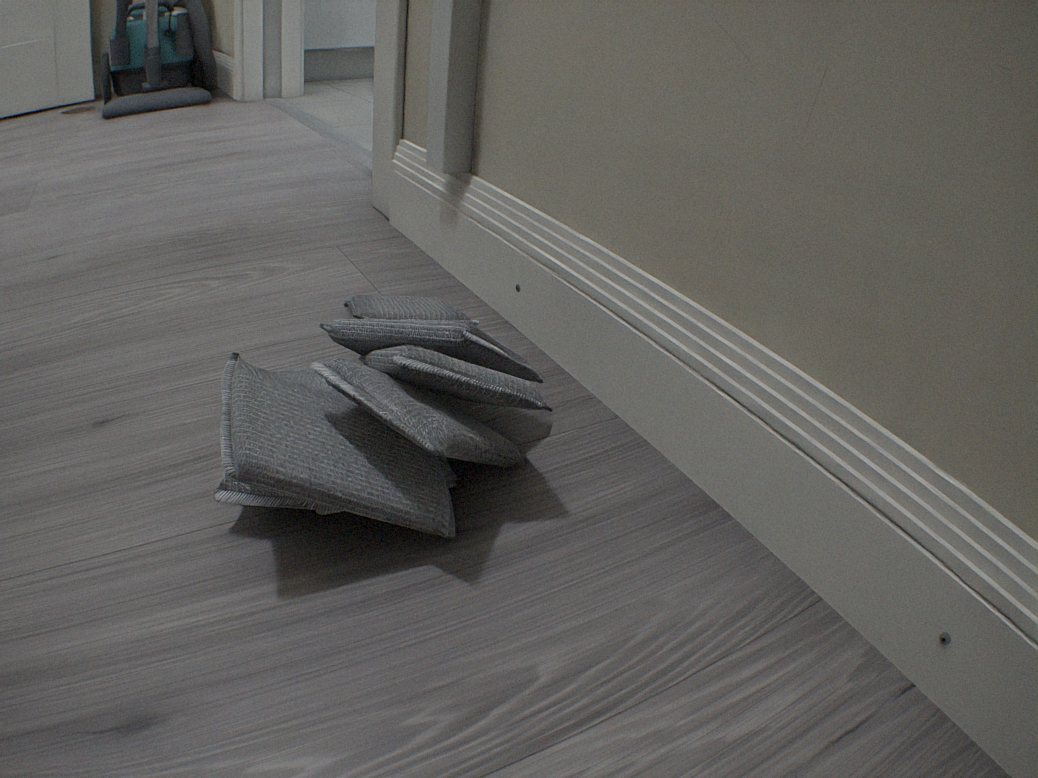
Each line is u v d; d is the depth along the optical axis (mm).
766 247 360
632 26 400
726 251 387
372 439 370
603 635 331
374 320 439
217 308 593
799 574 369
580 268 499
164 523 368
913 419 301
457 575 358
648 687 306
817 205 322
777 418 364
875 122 278
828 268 327
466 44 557
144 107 1461
